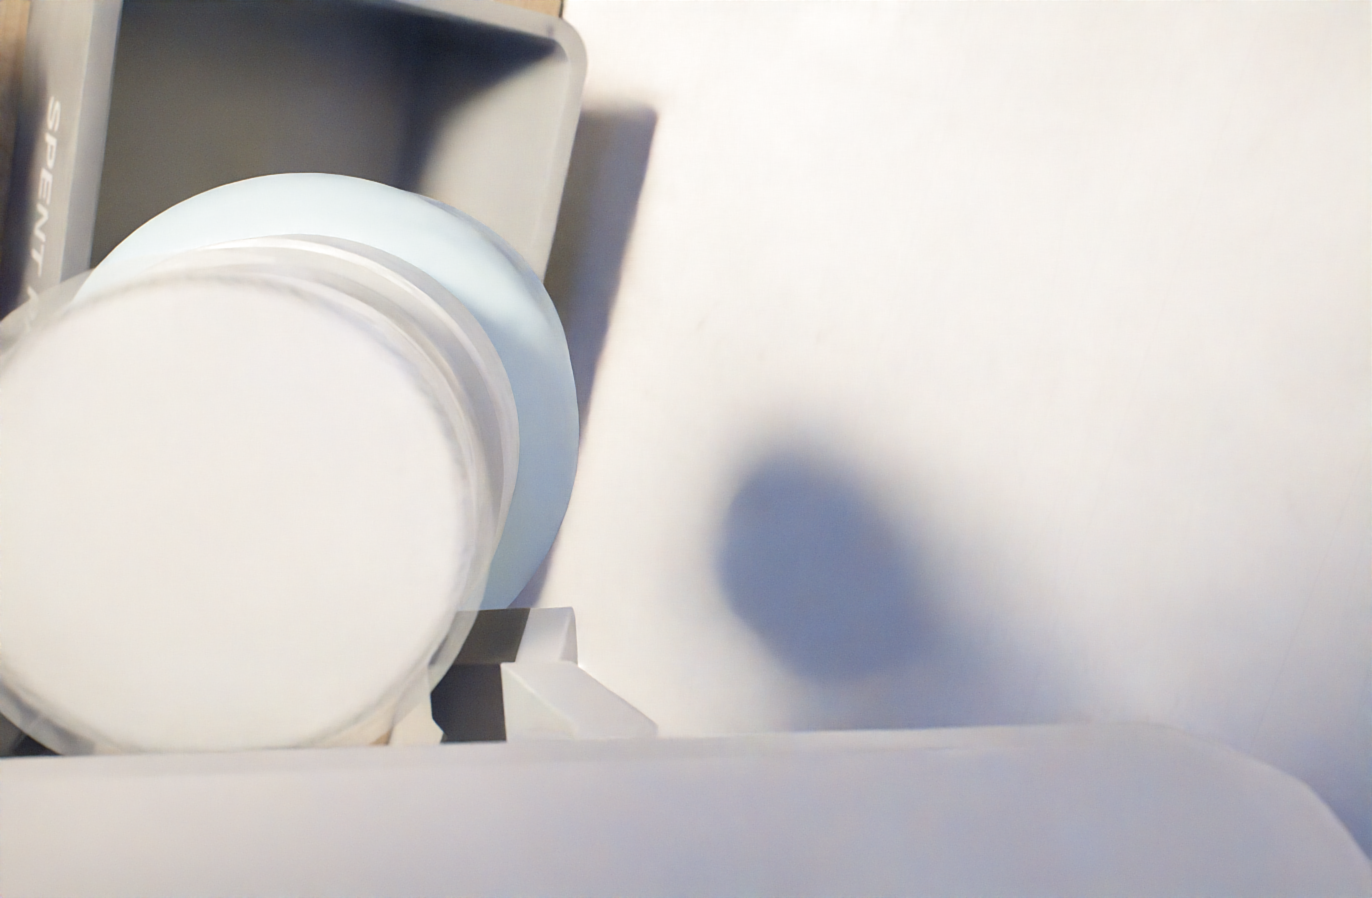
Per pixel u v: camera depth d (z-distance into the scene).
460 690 0.145
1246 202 0.317
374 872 0.094
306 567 0.133
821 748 0.109
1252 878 0.091
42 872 0.094
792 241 0.430
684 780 0.104
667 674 0.464
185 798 0.103
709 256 0.460
